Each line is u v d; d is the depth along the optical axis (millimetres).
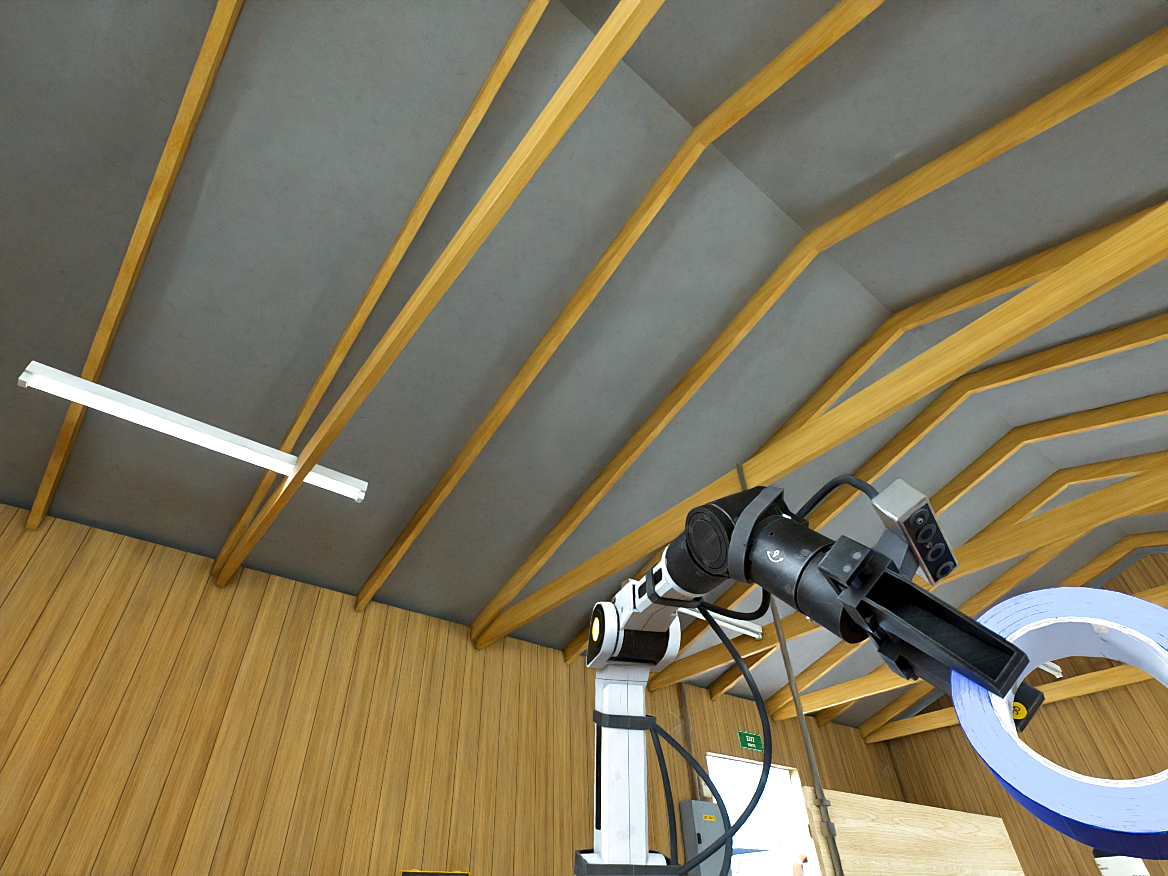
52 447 2653
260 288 2450
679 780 4383
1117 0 1840
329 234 2386
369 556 3431
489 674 3846
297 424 2718
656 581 602
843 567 351
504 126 2296
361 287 2535
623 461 3297
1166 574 5225
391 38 2063
